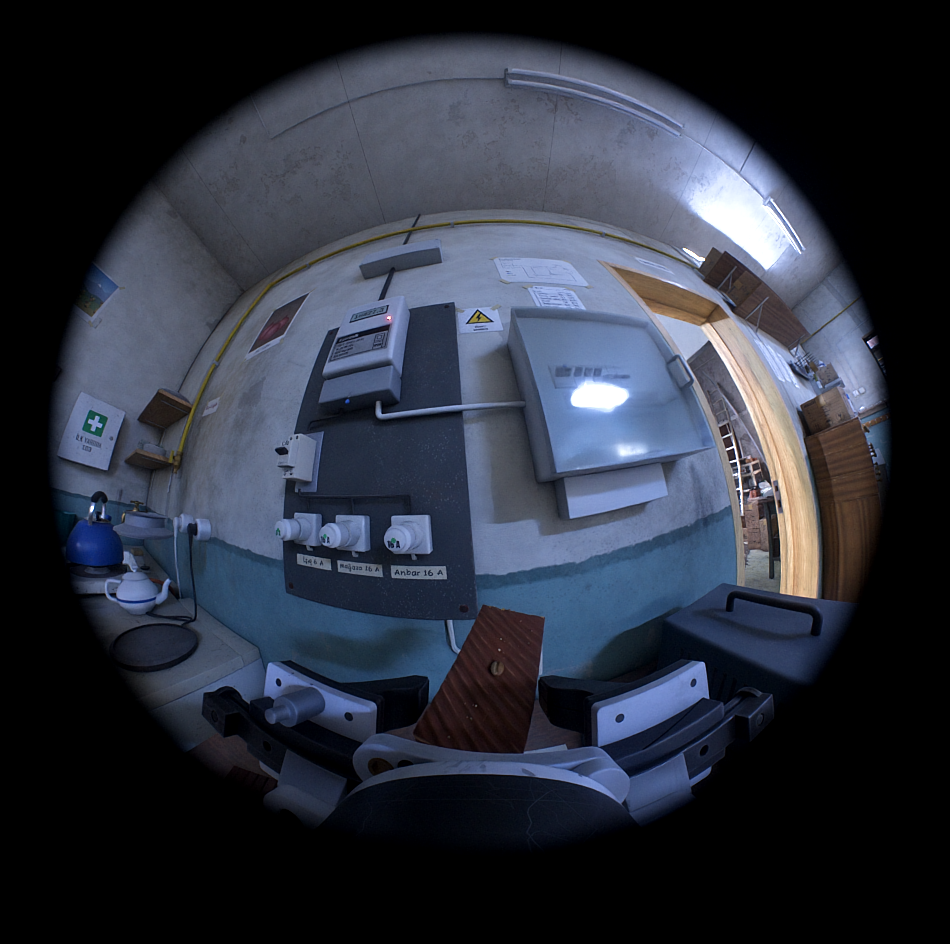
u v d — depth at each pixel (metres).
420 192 0.728
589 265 0.523
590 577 0.245
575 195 0.702
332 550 0.266
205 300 0.613
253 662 0.163
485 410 0.341
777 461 0.346
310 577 0.250
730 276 0.450
